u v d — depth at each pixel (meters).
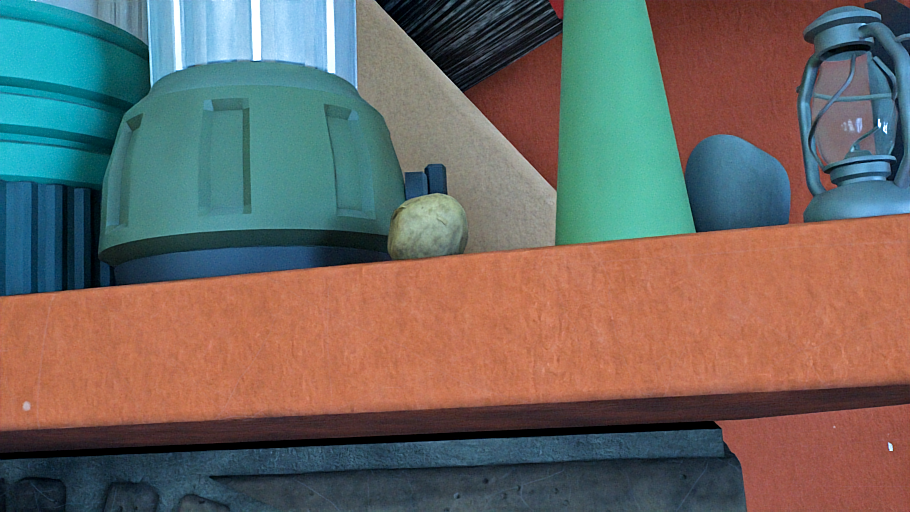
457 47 0.928
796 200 0.977
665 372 0.266
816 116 0.303
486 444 0.377
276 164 0.326
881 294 0.254
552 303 0.276
